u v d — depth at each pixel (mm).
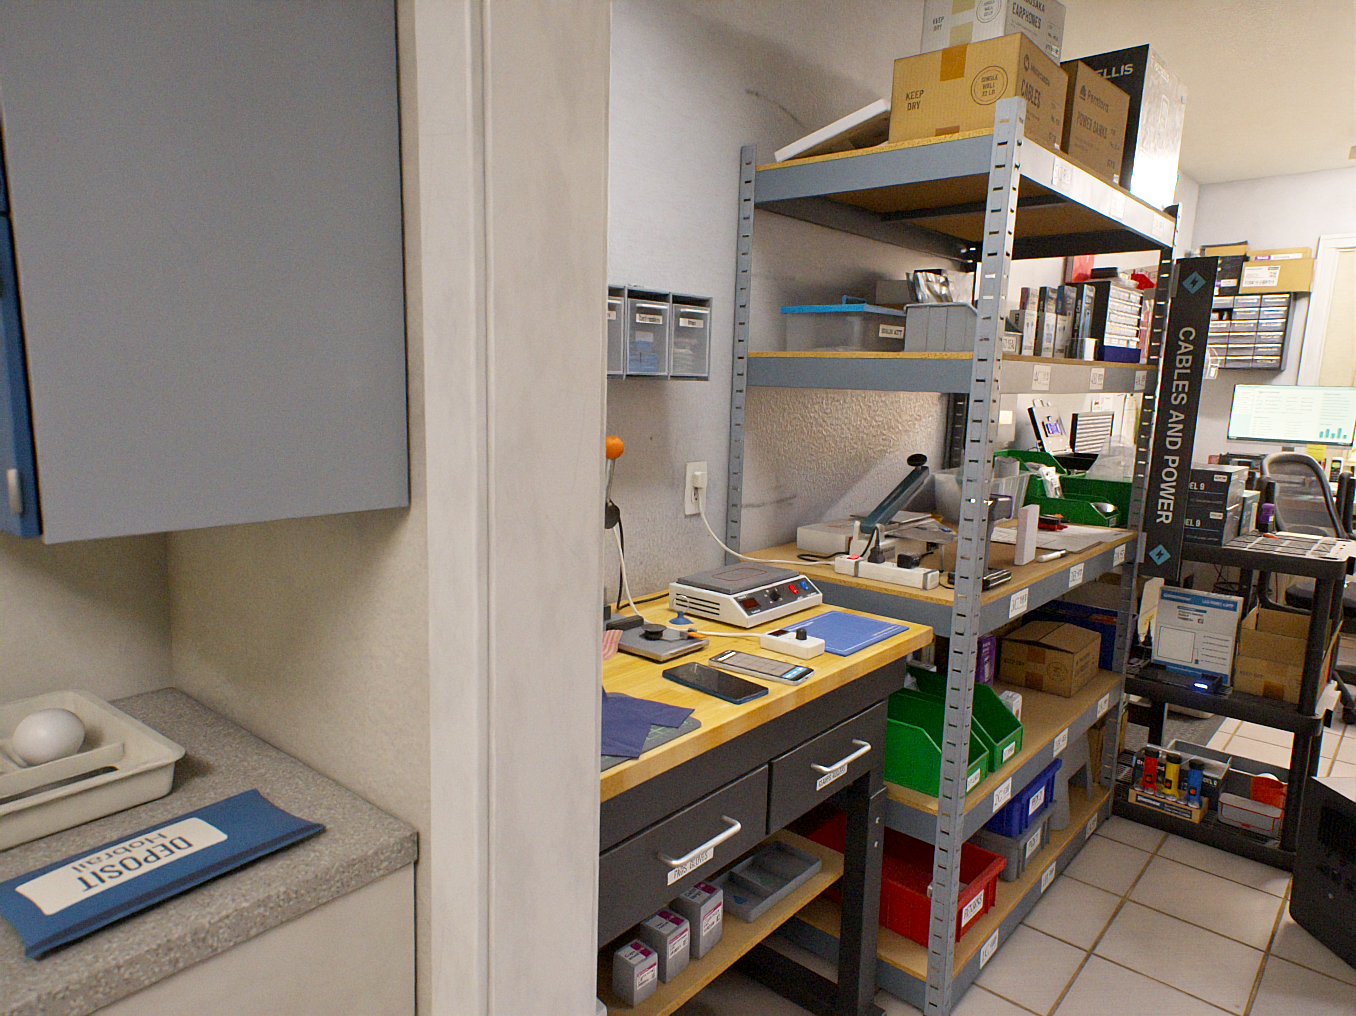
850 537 2182
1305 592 3836
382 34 734
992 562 2161
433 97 702
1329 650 2616
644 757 1116
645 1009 1384
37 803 809
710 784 1279
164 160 626
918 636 1693
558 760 827
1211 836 2661
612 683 1375
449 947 814
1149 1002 1997
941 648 2705
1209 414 5202
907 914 2019
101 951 676
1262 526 2832
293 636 985
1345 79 3378
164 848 776
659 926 1455
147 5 609
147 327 630
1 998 629
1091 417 3702
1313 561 2432
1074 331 2206
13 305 577
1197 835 2685
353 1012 832
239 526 1043
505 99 693
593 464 813
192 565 1141
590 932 892
